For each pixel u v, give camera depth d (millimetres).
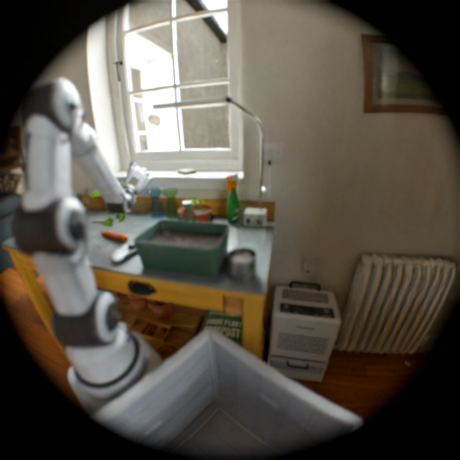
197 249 552
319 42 706
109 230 912
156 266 619
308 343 935
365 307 915
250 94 838
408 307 858
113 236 819
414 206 845
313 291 1036
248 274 564
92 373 439
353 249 987
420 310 855
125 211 759
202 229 719
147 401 483
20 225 319
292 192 953
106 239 829
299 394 445
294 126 848
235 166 1128
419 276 796
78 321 411
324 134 832
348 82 738
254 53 773
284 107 829
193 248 554
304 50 730
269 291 1196
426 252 903
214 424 732
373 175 844
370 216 910
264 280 574
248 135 903
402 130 751
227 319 1108
